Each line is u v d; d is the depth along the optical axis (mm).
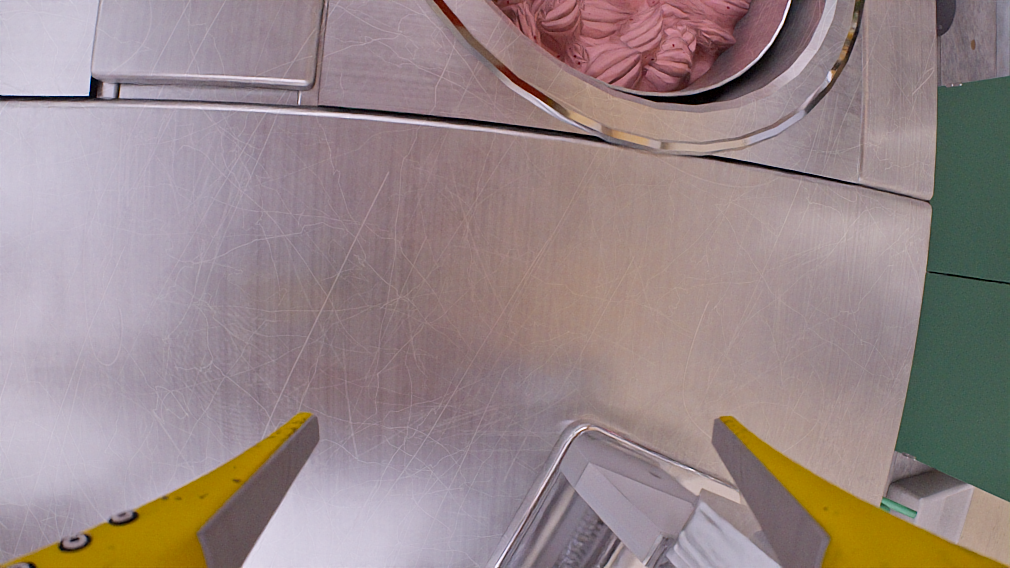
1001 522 1548
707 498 162
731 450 107
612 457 228
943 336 1324
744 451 101
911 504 1580
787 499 82
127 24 153
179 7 157
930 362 1361
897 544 64
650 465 234
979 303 1217
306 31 171
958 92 1257
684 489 242
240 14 164
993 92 1152
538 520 222
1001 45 1615
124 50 154
